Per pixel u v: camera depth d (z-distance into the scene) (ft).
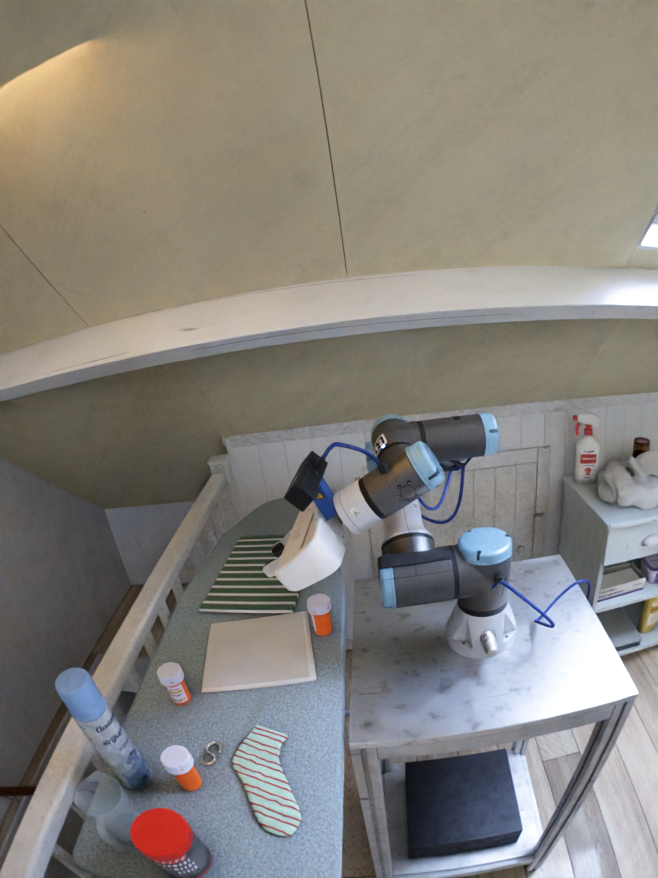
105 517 8.436
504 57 1.502
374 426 2.377
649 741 3.965
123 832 1.548
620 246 2.769
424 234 2.774
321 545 1.928
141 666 6.971
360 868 3.430
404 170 2.266
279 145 2.055
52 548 6.592
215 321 3.173
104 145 1.837
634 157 1.968
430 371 4.547
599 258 2.924
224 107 1.778
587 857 2.877
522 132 1.951
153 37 1.308
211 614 3.209
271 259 2.917
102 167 1.971
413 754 2.108
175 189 2.239
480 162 2.189
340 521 2.315
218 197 2.352
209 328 3.160
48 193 2.027
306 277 3.127
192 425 5.269
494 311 3.019
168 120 1.789
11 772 4.196
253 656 2.746
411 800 3.490
